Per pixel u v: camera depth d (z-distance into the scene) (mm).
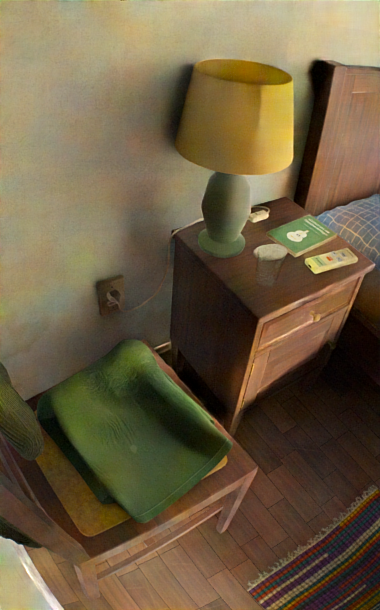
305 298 1071
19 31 703
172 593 1040
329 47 1141
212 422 965
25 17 689
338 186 1466
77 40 785
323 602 1003
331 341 1384
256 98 828
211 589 1056
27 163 901
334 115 1218
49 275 1120
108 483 790
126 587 1042
